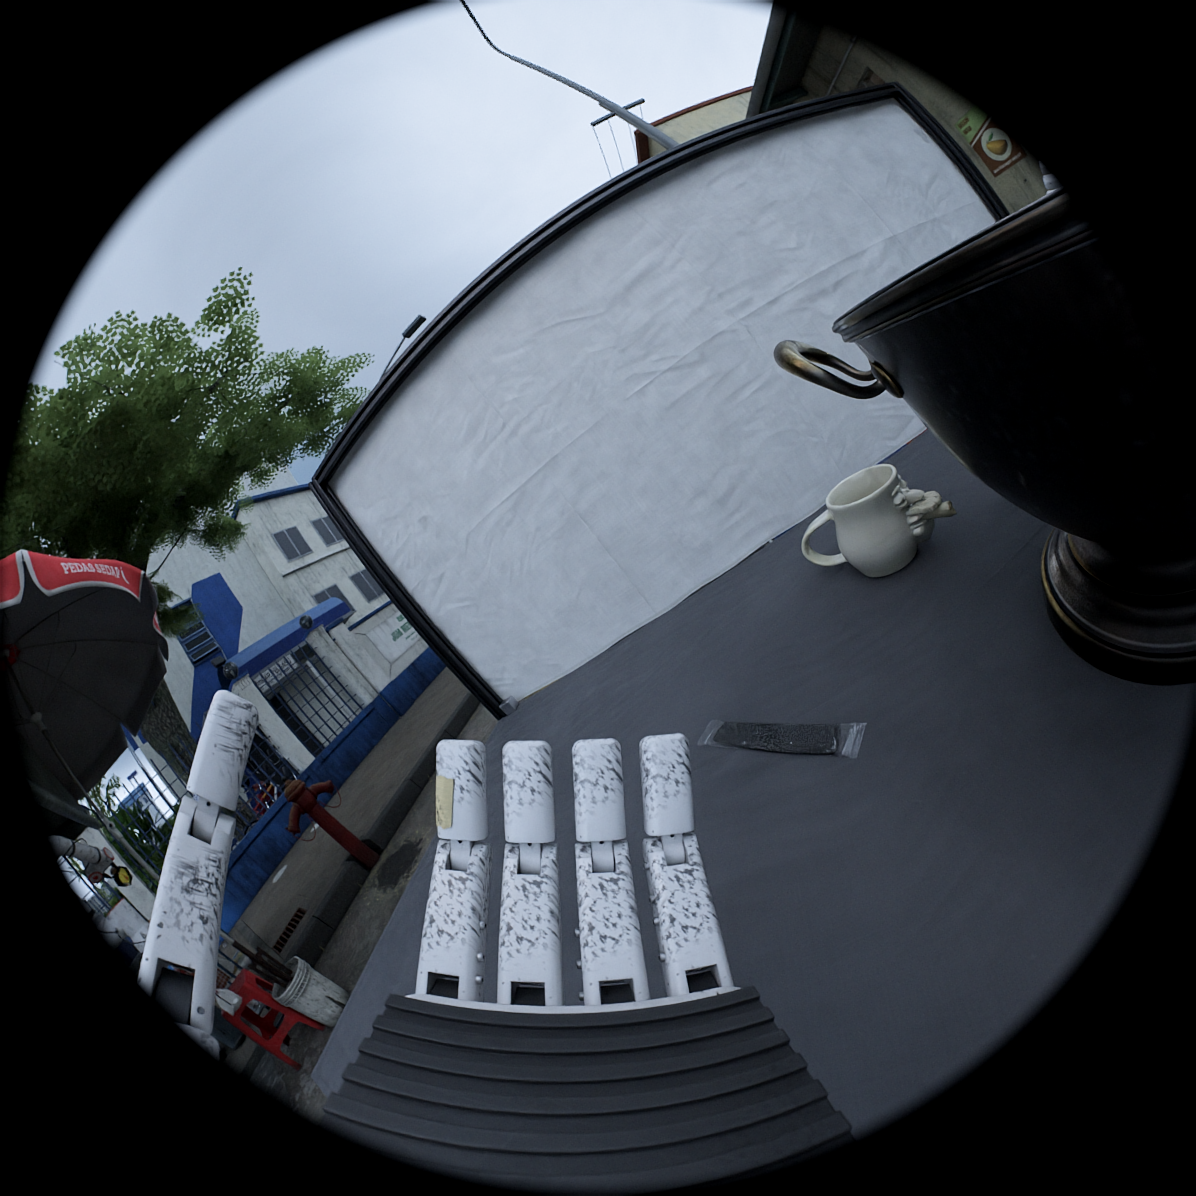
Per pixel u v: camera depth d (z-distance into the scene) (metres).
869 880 0.139
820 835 0.188
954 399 0.097
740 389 0.552
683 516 0.642
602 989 0.058
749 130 0.326
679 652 0.536
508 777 0.097
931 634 0.242
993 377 0.070
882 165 0.310
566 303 0.540
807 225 0.420
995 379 0.069
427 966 0.055
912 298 0.074
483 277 0.503
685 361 0.552
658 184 0.434
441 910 0.070
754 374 0.543
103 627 0.985
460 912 0.071
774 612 0.449
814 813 0.205
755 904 0.175
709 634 0.520
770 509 0.619
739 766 0.290
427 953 0.059
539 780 0.097
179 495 4.032
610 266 0.506
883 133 0.263
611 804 0.095
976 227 0.301
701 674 0.450
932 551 0.308
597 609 0.725
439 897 0.073
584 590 0.716
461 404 0.622
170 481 3.508
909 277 0.068
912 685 0.224
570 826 0.358
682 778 0.099
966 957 0.063
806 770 0.239
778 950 0.137
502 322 0.564
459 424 0.636
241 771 0.060
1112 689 0.080
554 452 0.629
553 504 0.666
